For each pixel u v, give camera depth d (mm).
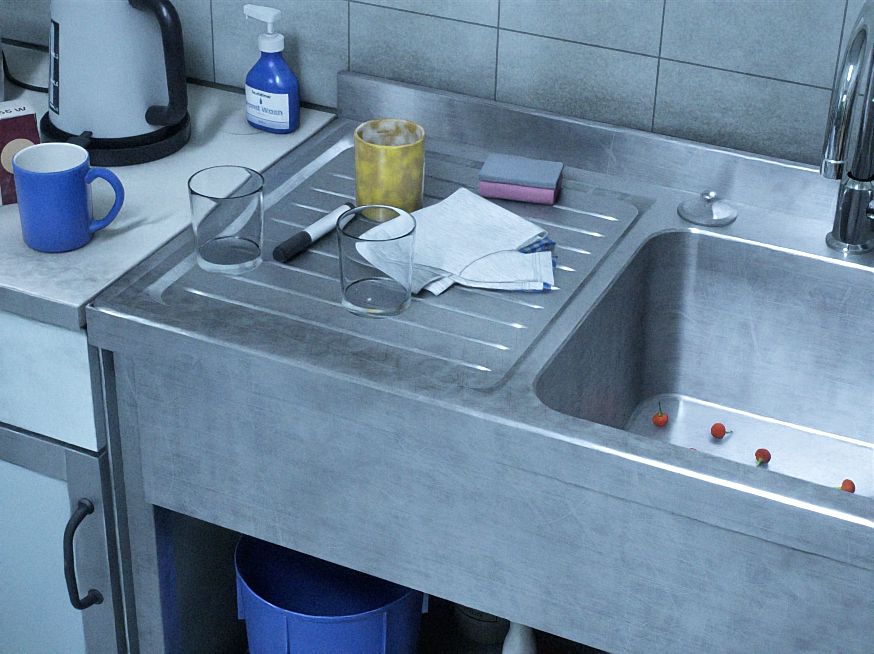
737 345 1851
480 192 1878
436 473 1547
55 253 1738
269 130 2017
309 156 1959
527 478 1502
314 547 1664
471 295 1688
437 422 1510
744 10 1791
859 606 1407
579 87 1921
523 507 1520
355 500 1609
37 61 2208
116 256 1735
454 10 1947
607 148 1914
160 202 1848
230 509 1692
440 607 2246
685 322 1866
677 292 1851
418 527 1589
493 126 1968
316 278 1712
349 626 1832
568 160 1944
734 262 1811
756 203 1864
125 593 1870
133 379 1690
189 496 1710
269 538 1687
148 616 1855
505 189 1868
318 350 1575
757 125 1846
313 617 1817
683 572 1473
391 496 1586
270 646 1880
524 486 1508
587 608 1542
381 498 1593
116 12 1860
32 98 2098
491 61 1956
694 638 1502
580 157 1936
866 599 1400
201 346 1596
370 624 1841
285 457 1624
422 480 1559
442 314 1653
